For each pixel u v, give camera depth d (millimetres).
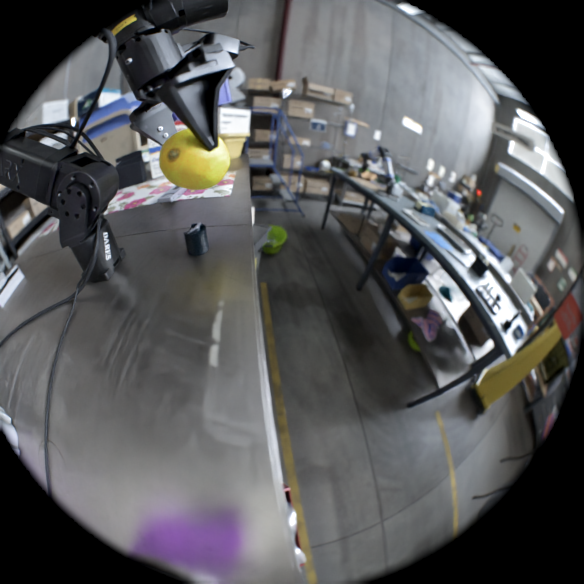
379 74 1682
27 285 130
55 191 79
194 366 122
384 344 1314
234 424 97
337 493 570
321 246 2195
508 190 2110
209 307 161
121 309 145
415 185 3602
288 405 982
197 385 112
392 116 2382
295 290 1652
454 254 766
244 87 1990
